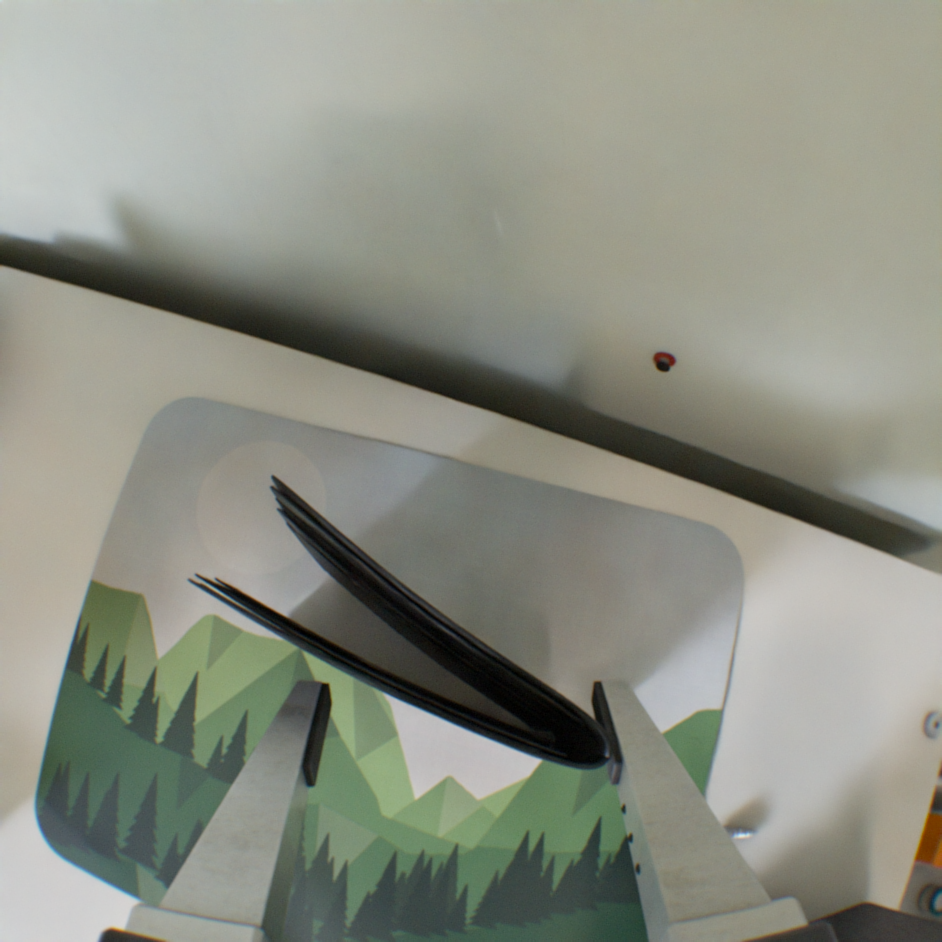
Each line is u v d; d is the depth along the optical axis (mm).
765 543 257
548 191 188
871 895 203
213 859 112
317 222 238
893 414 215
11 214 295
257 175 220
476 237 219
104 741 218
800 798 220
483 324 267
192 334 282
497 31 140
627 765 143
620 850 213
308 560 248
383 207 219
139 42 165
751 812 219
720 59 125
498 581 248
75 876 197
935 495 249
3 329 283
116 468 259
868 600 249
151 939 73
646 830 123
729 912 99
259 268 281
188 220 260
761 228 169
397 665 236
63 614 236
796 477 285
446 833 215
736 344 220
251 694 229
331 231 241
